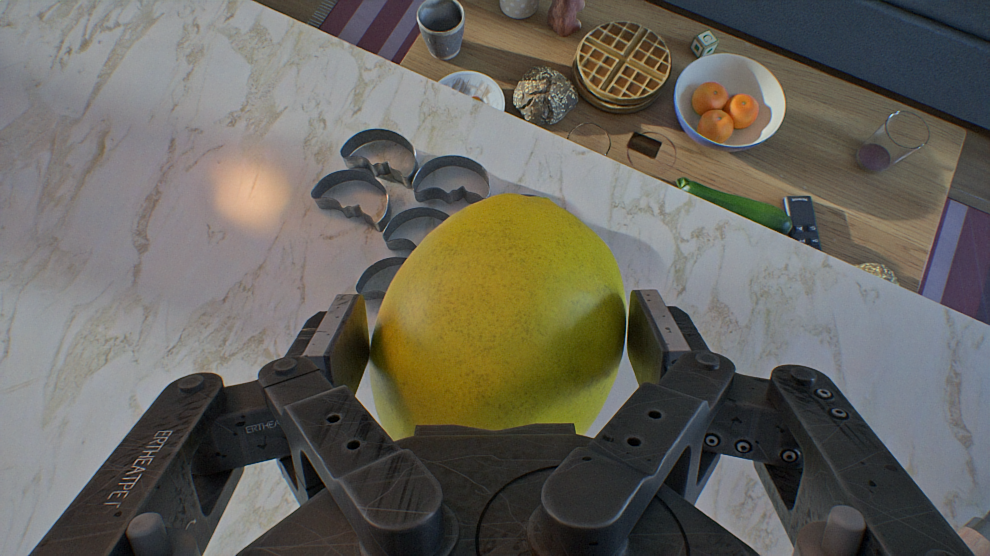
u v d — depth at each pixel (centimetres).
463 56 114.7
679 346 14.1
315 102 61.0
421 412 15.9
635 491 8.8
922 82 154.0
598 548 8.4
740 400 12.8
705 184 106.8
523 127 60.3
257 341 53.5
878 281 55.6
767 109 106.7
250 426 13.0
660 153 108.6
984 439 51.3
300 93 61.3
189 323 53.9
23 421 51.2
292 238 56.5
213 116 60.4
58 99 60.9
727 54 106.2
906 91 158.4
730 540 9.0
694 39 112.9
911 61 150.3
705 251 56.4
